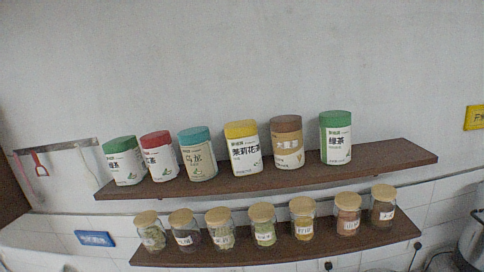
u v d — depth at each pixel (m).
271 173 0.523
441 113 0.622
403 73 0.577
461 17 0.522
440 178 0.694
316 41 0.545
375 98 0.600
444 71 0.577
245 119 0.566
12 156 0.564
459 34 0.539
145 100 0.576
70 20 0.484
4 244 0.781
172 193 0.483
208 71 0.560
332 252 0.557
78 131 0.596
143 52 0.533
